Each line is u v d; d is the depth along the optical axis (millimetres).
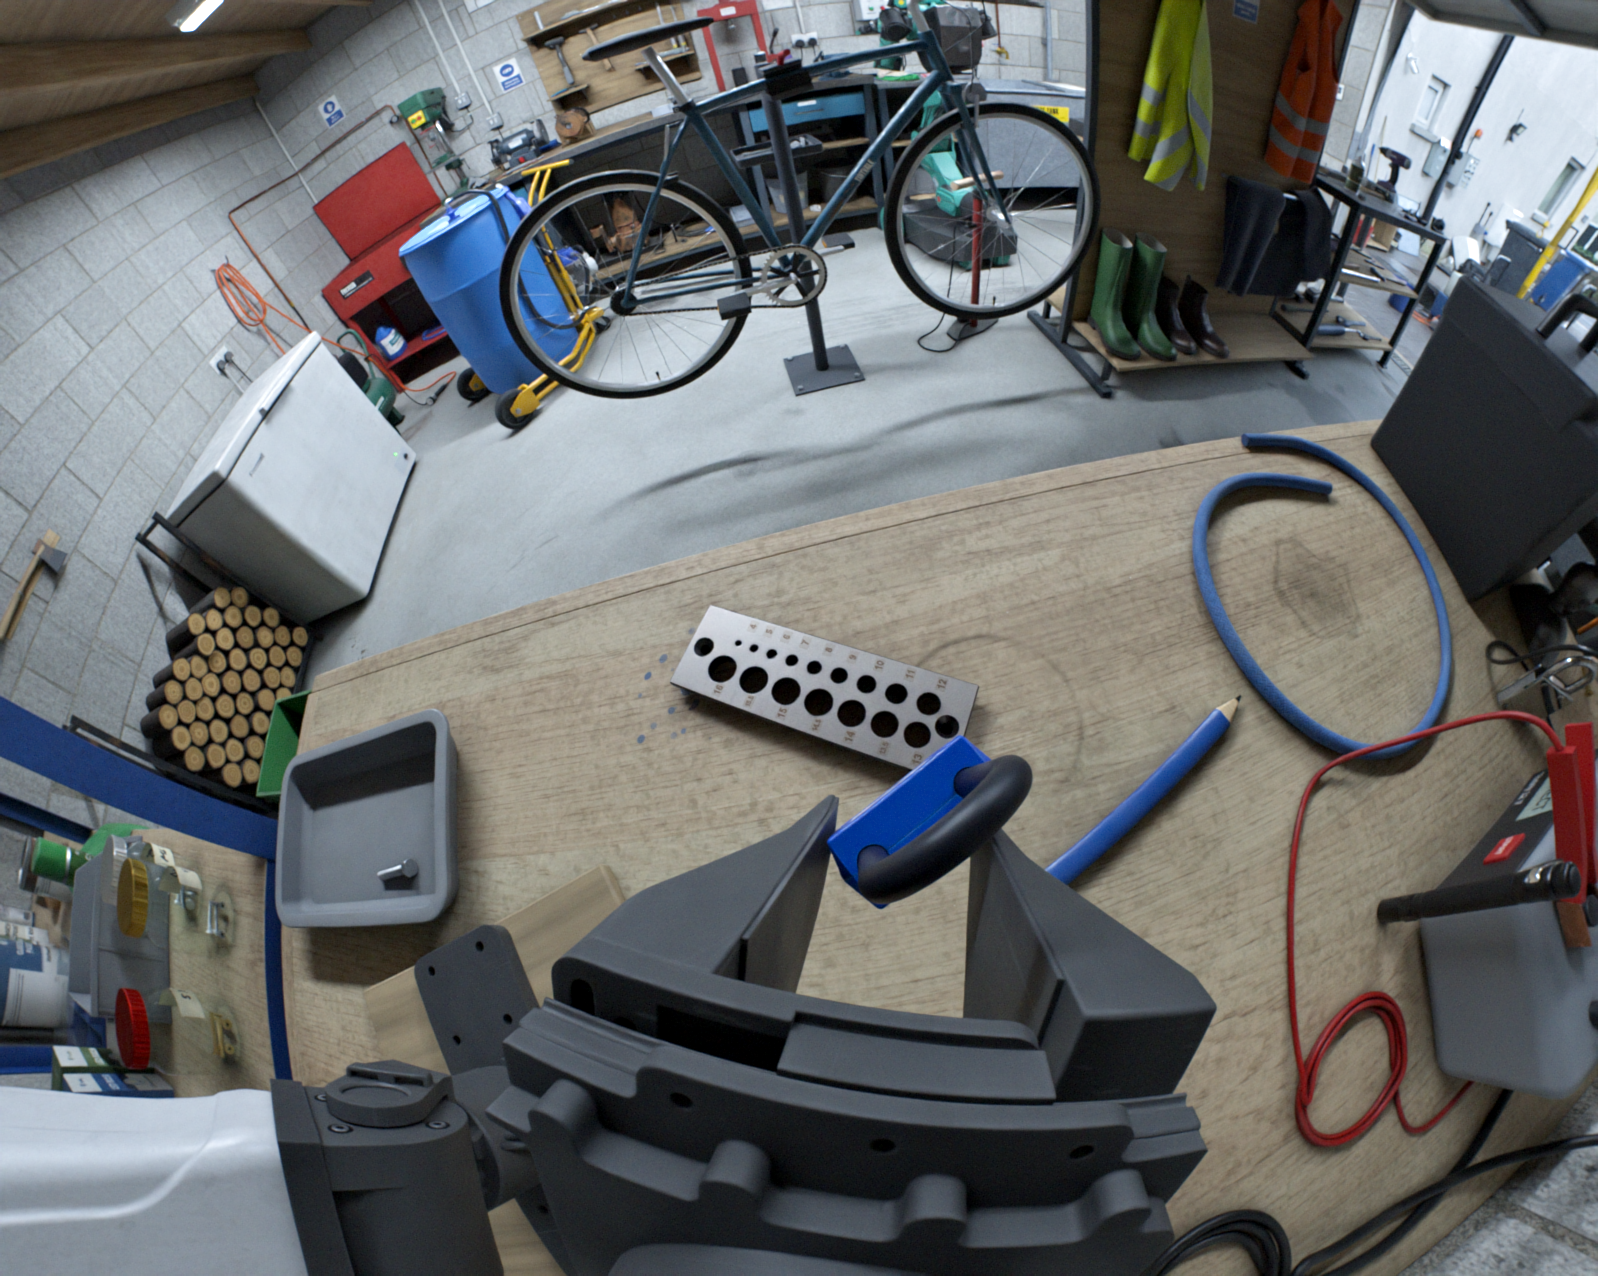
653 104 2010
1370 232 1886
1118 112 879
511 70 1599
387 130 1619
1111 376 1573
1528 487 106
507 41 1435
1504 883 61
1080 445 1443
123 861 197
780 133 1062
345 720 328
